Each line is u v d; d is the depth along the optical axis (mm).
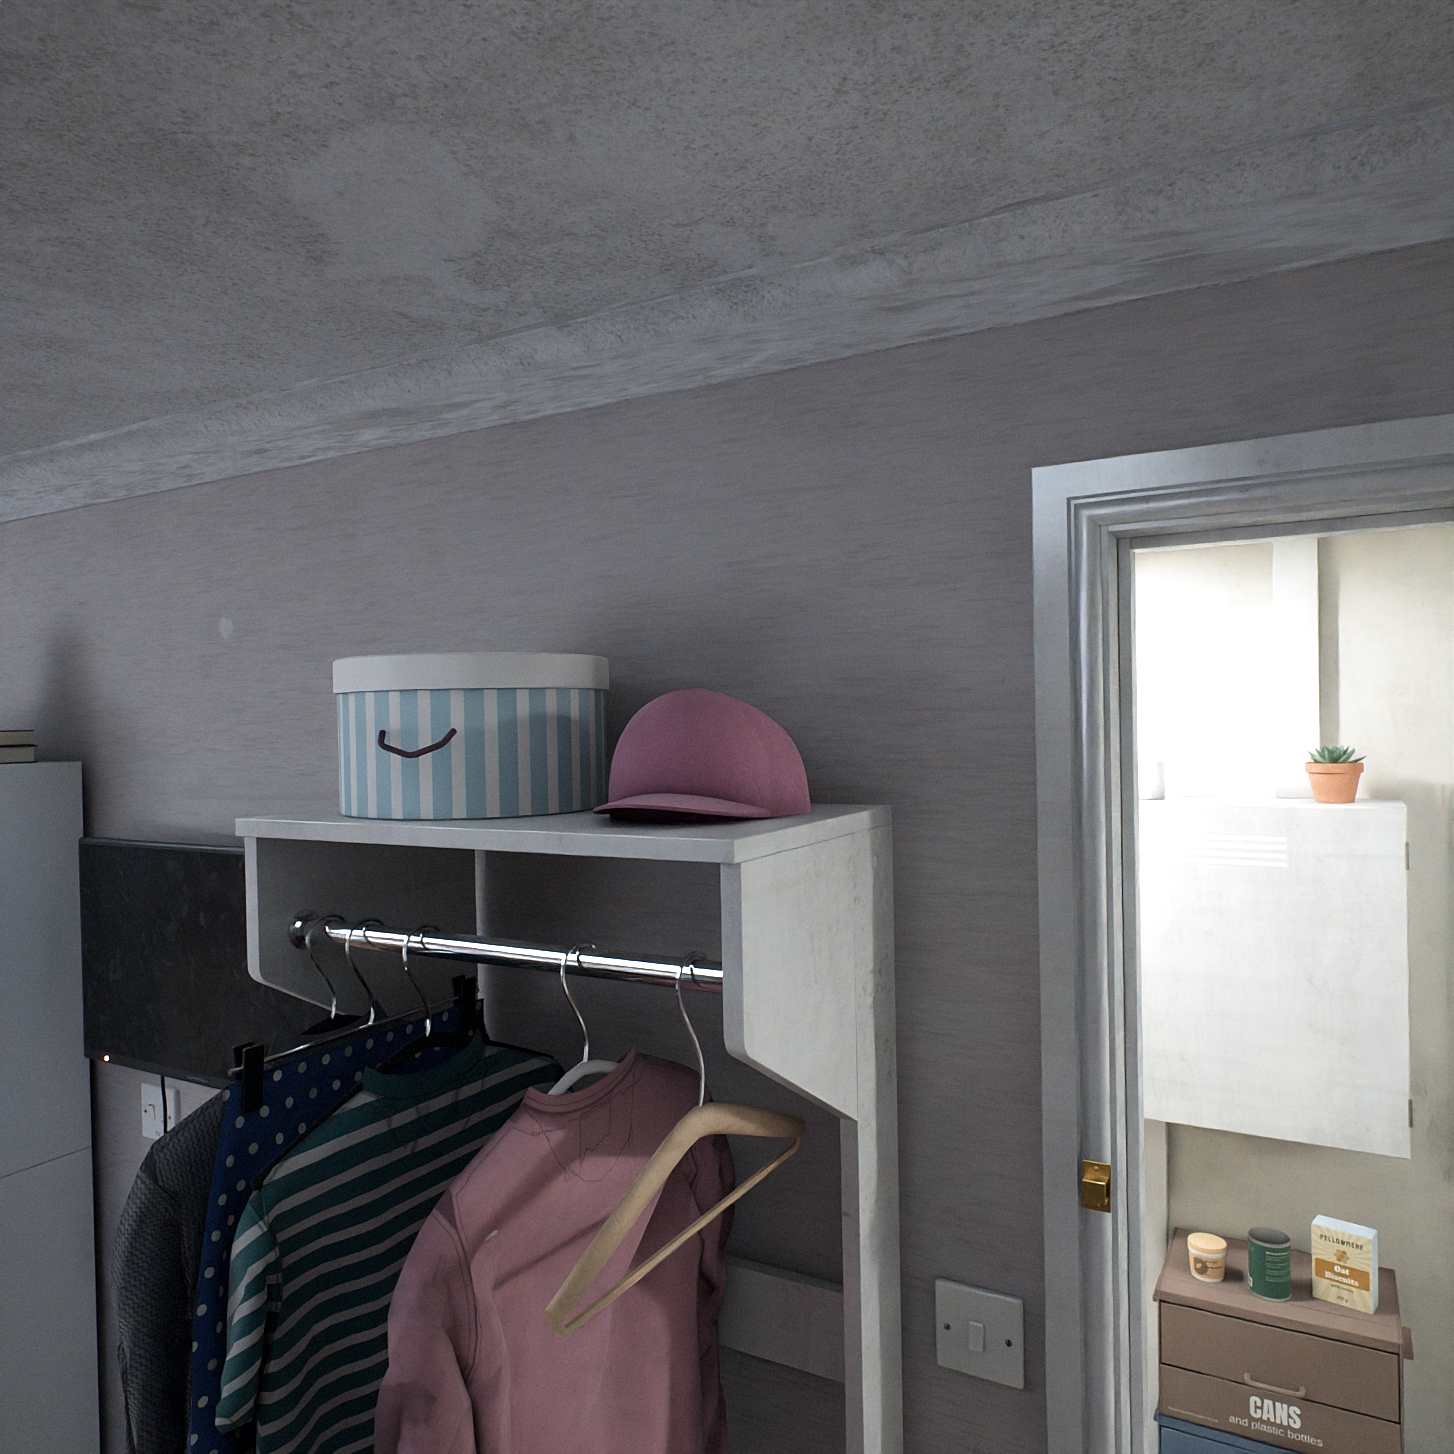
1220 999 2137
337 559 1485
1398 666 2152
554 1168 890
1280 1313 2010
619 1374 1008
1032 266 996
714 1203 1106
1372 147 839
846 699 1118
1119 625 1027
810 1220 1151
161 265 1040
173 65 727
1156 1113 2200
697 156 858
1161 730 2371
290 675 1537
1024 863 1031
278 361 1320
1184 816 2163
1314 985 2056
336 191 903
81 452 1685
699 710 960
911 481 1079
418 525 1409
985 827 1049
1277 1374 2003
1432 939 2133
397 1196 988
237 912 1471
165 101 769
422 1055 1145
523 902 1335
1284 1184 2270
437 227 972
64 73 734
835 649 1123
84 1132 1757
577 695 1067
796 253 1042
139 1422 915
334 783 1497
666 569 1223
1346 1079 2033
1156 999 2196
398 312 1171
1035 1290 1035
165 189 894
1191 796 2321
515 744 1018
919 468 1075
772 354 1141
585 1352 943
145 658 1703
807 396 1133
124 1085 1753
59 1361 1719
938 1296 1073
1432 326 863
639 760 966
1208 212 915
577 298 1142
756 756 958
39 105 771
